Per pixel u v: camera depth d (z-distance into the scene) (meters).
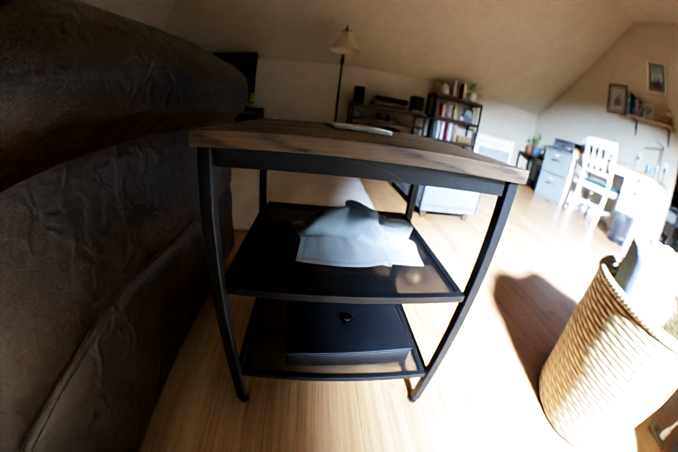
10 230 0.098
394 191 2.009
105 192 0.238
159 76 0.255
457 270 1.002
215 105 0.472
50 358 0.123
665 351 0.142
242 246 0.430
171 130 0.377
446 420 0.417
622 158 1.922
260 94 3.143
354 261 0.409
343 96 3.238
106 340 0.229
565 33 1.892
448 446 0.359
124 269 0.287
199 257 0.554
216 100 0.465
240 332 0.598
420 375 0.420
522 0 1.735
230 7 2.175
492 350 0.603
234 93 0.556
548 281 0.956
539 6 1.717
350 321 0.473
